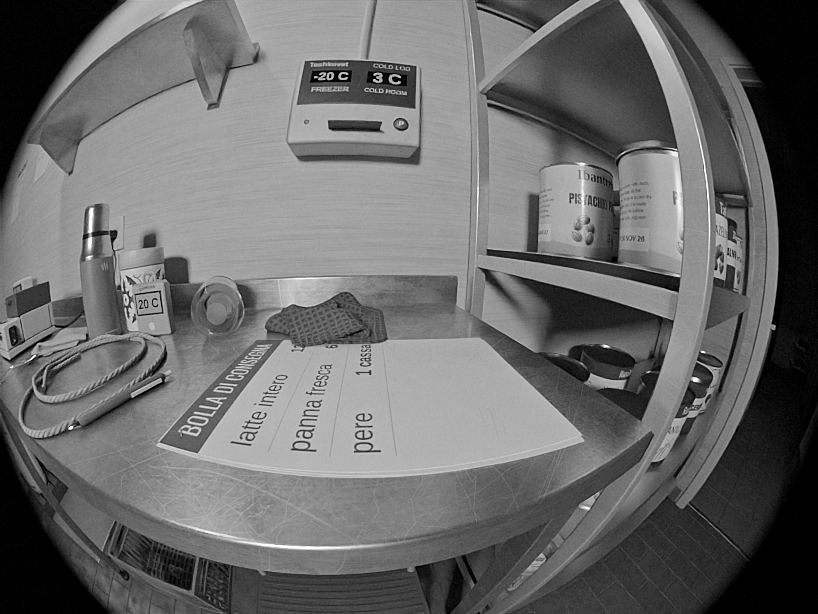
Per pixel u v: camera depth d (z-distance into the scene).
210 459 0.114
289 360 0.260
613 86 0.287
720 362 0.412
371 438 0.156
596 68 0.258
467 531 0.094
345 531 0.090
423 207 0.520
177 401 0.159
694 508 0.446
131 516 0.053
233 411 0.163
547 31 0.193
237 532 0.075
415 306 0.523
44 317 0.149
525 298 0.631
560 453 0.136
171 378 0.190
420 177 0.502
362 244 0.512
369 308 0.477
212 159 0.387
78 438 0.064
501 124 0.503
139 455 0.091
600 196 0.345
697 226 0.112
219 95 0.338
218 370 0.223
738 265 0.308
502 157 0.526
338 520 0.096
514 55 0.286
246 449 0.130
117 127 0.250
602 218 0.355
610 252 0.379
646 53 0.140
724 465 0.531
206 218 0.419
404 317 0.443
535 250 0.604
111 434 0.092
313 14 0.320
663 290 0.161
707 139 0.236
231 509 0.086
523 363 0.273
